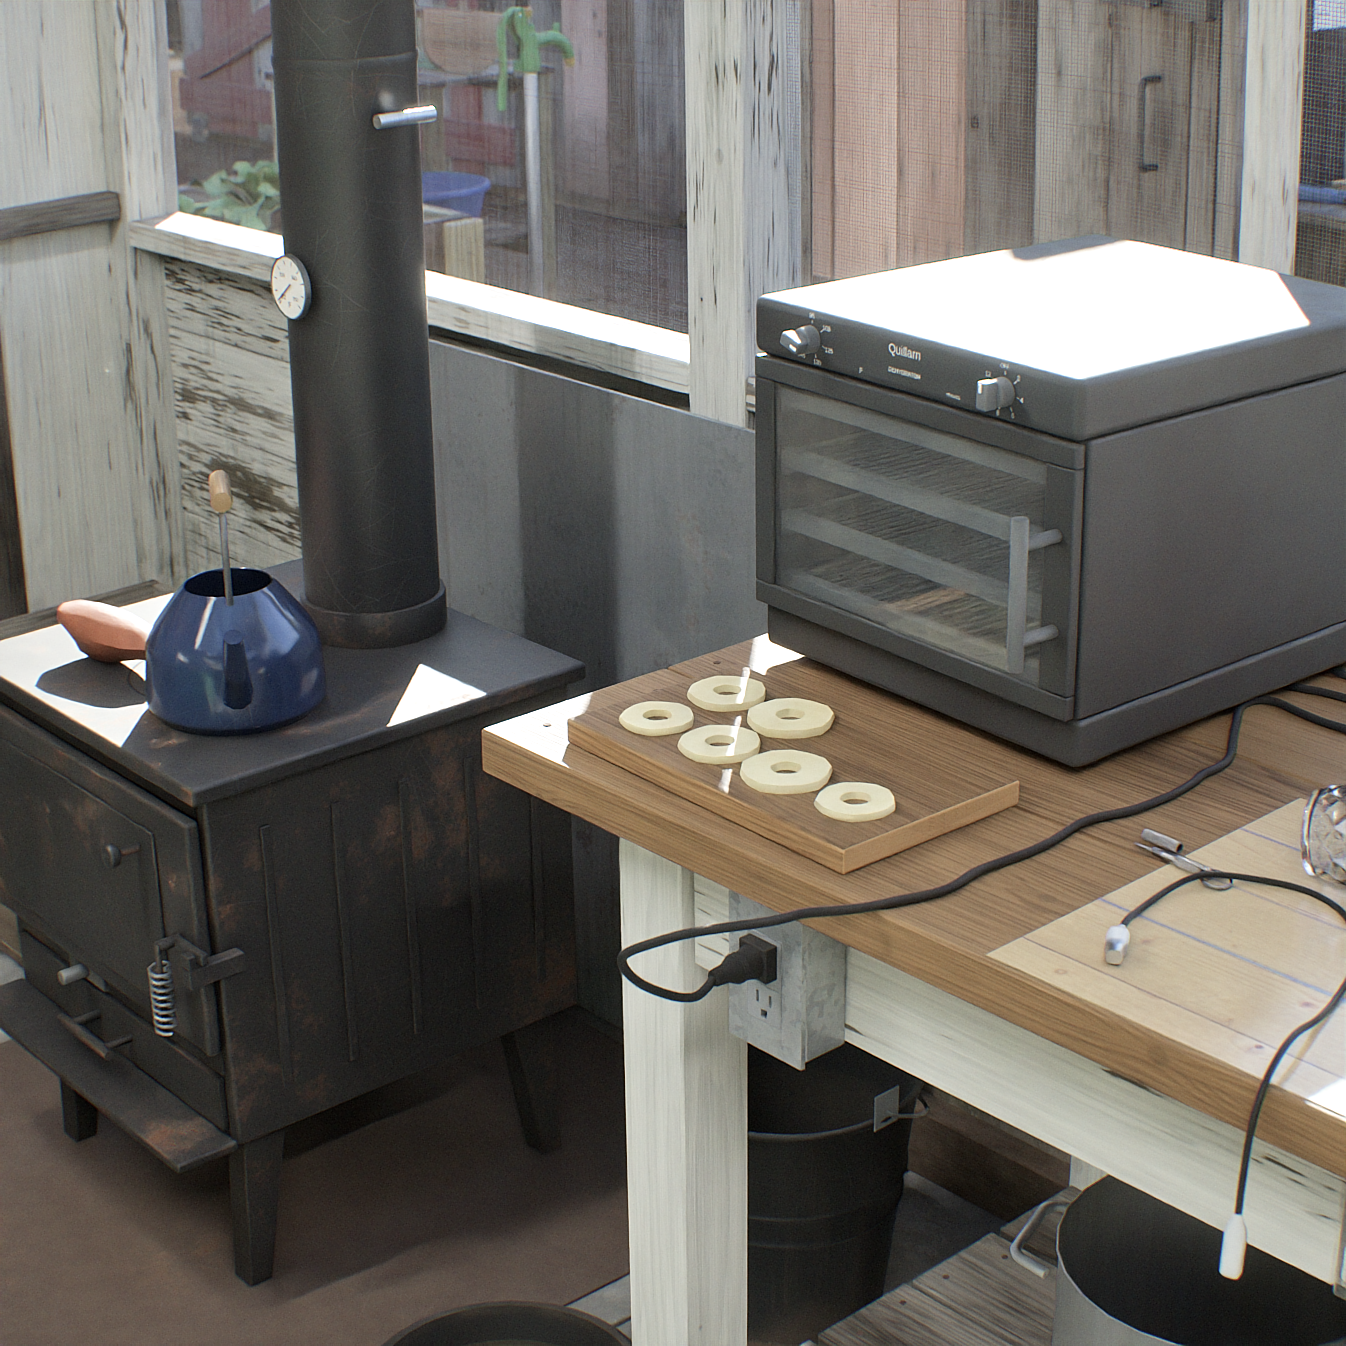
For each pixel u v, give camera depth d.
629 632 2.882
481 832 2.626
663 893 1.821
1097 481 1.665
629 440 2.792
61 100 3.556
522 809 2.657
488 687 2.576
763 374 1.888
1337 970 1.474
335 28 2.450
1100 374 1.644
